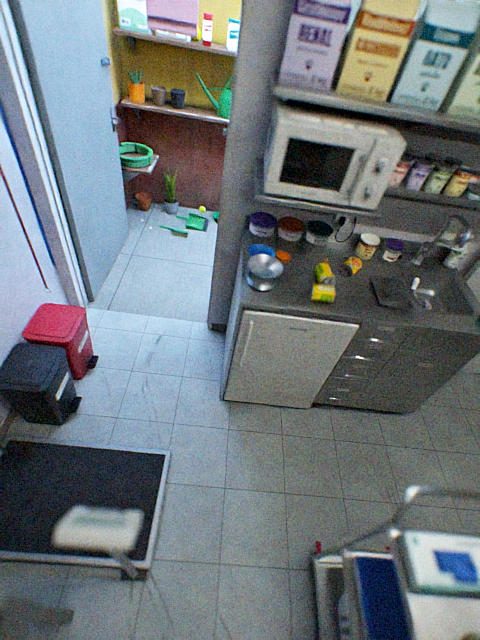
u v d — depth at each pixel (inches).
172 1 79.00
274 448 76.92
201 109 114.08
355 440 81.25
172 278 111.24
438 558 35.06
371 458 78.73
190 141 123.59
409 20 42.50
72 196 76.34
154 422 76.93
